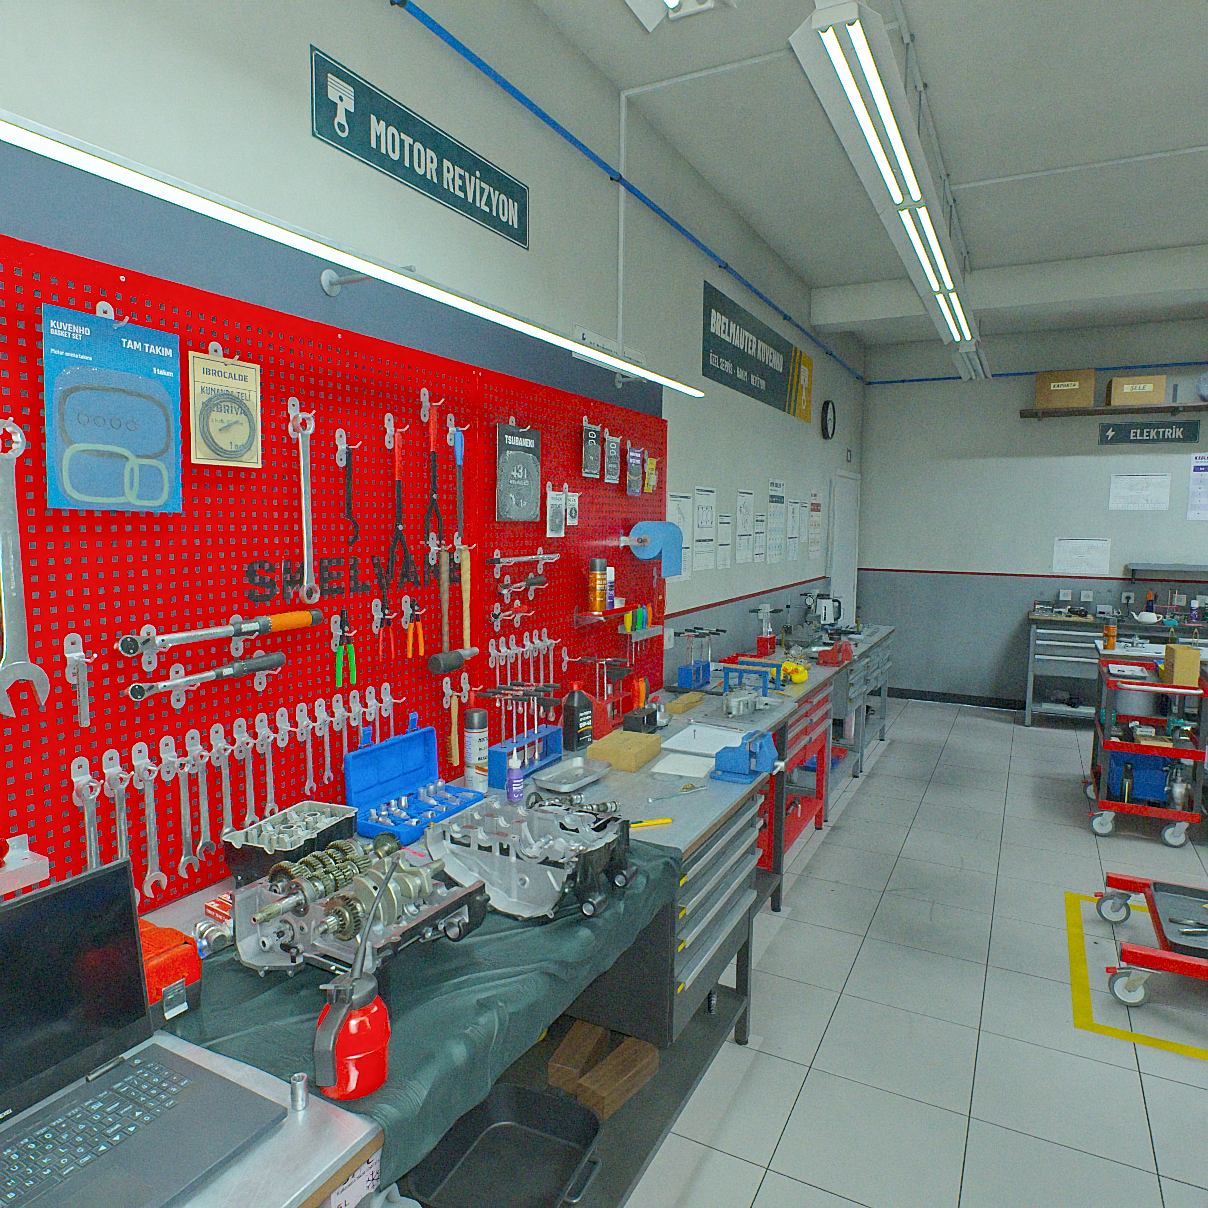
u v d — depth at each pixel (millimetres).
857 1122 2264
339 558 1951
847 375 6996
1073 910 3523
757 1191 2028
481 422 2415
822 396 6247
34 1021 1013
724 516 4427
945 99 3157
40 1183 897
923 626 7606
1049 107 3203
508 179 2519
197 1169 922
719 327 4205
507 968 1386
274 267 1782
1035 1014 2771
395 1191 1495
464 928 1365
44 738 1414
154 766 1531
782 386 5270
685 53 2870
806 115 3301
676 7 1822
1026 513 7134
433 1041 1188
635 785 2356
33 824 1405
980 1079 2444
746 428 4685
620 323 3209
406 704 2191
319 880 1368
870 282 5600
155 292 1511
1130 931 3343
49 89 1361
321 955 1316
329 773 1928
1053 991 2909
